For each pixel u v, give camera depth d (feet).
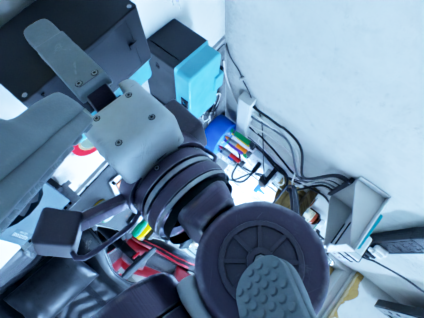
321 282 0.465
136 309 0.480
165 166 0.604
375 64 1.328
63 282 3.831
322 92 1.725
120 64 0.894
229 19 1.773
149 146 0.561
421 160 1.615
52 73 0.731
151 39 1.323
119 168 0.551
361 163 2.037
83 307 4.060
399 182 1.913
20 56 0.748
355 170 2.163
